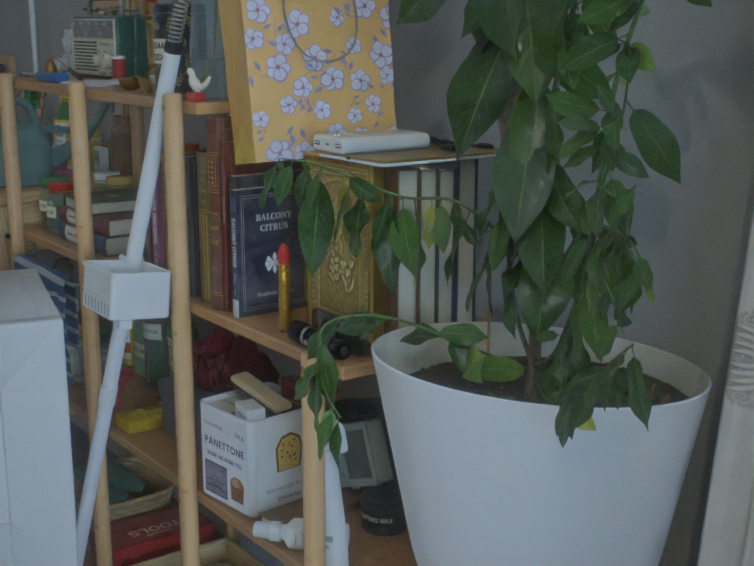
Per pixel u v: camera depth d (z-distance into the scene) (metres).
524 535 1.200
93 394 2.076
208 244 1.709
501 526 1.203
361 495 1.680
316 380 1.291
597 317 1.078
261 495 1.712
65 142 2.803
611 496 1.185
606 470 1.168
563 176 1.230
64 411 1.574
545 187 1.212
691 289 1.433
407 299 1.475
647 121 1.257
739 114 1.340
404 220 1.330
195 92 1.668
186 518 1.807
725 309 1.394
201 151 1.706
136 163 2.446
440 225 1.333
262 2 1.507
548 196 1.211
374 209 1.427
